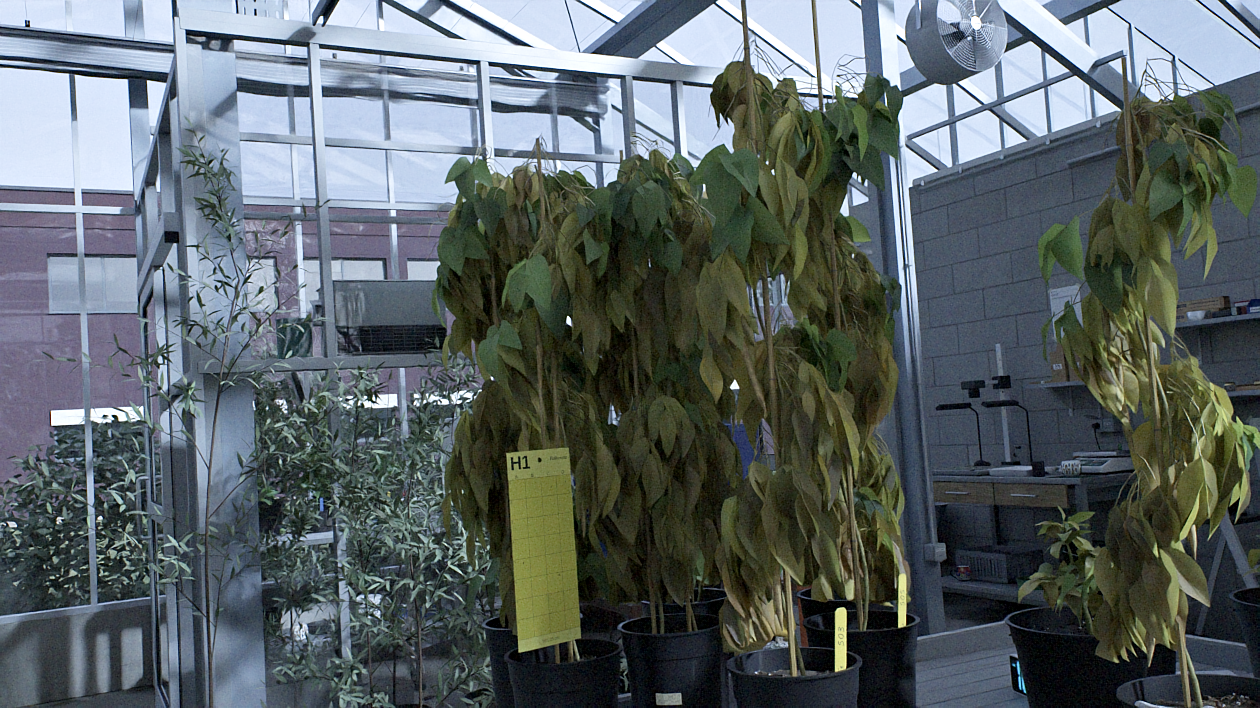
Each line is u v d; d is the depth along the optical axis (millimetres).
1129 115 1280
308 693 5686
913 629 1468
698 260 1604
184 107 3681
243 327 2955
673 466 1544
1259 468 5308
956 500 6398
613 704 1425
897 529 1754
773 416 1303
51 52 5918
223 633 3648
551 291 1403
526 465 1388
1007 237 6785
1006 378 6701
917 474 4915
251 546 3406
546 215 1600
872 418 1488
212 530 3657
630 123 4466
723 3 6519
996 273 6873
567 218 1494
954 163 9461
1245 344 5463
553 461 1417
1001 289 6841
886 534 1541
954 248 7187
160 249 4426
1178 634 1246
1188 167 1210
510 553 1655
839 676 1226
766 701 1226
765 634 1317
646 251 1557
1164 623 1193
